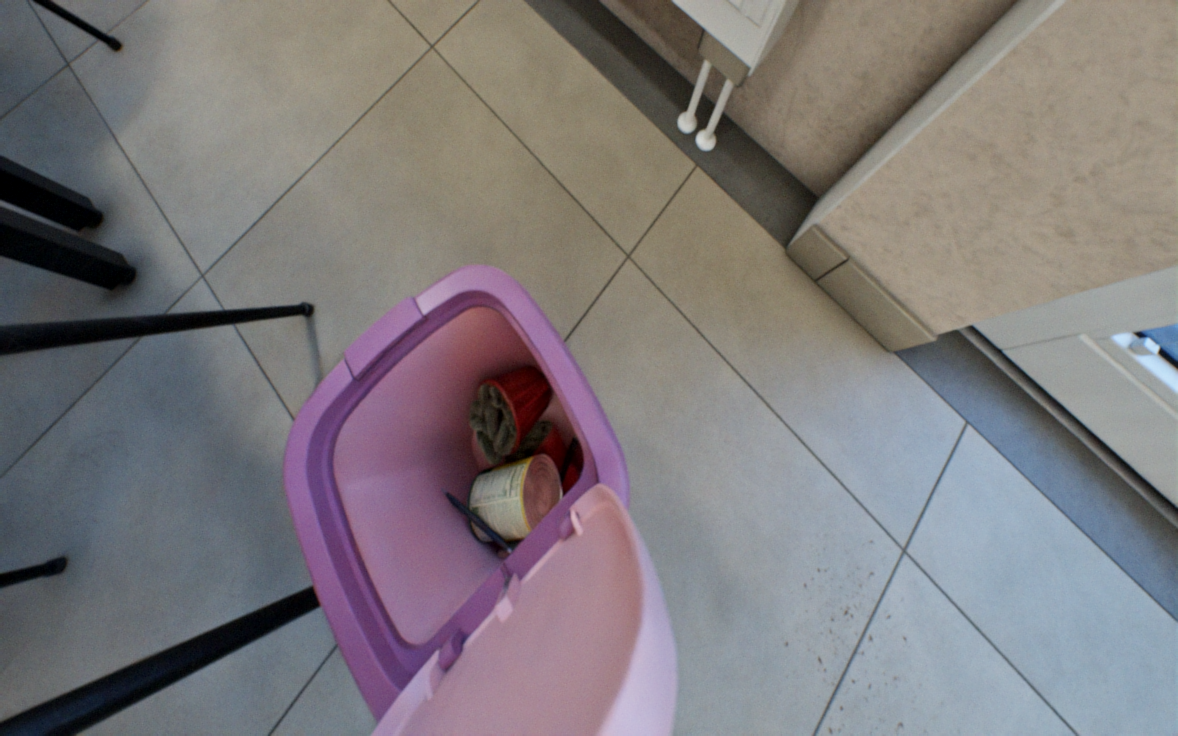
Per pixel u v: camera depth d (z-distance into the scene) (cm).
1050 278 33.0
